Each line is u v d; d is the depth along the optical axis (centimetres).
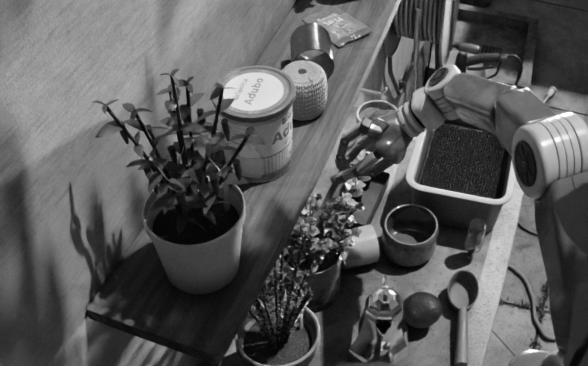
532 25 330.3
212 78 116.8
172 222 93.8
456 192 146.3
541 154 83.6
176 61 105.1
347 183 156.0
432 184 157.0
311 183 106.7
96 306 95.2
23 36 75.0
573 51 325.0
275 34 137.2
